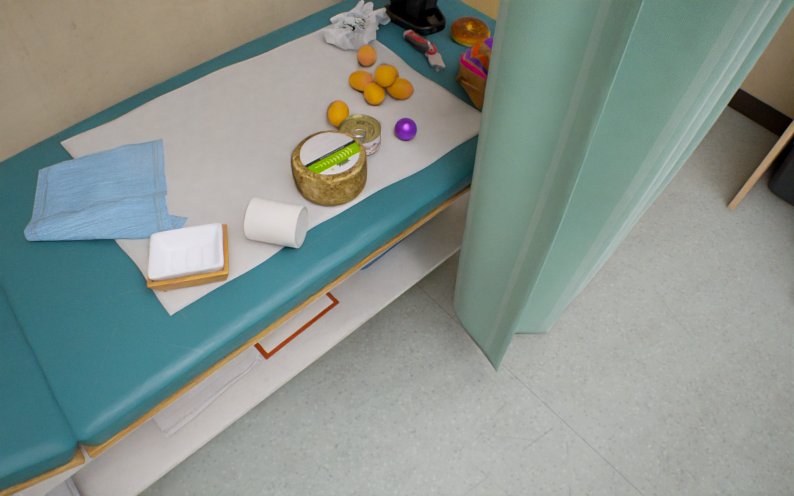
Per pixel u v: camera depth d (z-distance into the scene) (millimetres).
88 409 694
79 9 945
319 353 1216
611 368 1464
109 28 1010
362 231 884
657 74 622
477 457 1317
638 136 700
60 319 773
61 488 943
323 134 914
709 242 1734
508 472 1296
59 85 1011
